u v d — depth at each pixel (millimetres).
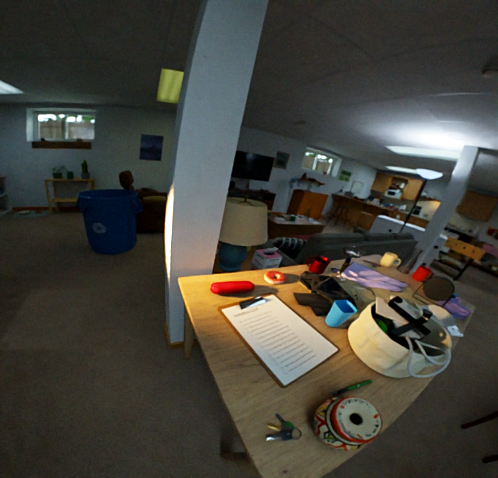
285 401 302
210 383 843
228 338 463
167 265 761
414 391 296
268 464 176
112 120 2699
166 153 3343
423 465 306
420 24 360
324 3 428
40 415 467
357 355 418
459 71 535
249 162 3644
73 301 1223
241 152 3478
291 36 738
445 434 428
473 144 1336
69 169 2852
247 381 346
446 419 514
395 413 250
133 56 1083
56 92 1737
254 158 3632
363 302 671
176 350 1023
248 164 3661
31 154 2455
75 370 747
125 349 958
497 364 789
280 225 2692
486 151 1328
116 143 2934
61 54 904
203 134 507
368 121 1869
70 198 3052
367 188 5874
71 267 1610
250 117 2808
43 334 891
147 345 1019
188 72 420
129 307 1299
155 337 1090
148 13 589
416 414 600
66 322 1031
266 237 926
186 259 722
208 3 285
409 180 4711
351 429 190
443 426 479
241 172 3705
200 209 634
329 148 4237
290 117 2456
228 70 422
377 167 5294
